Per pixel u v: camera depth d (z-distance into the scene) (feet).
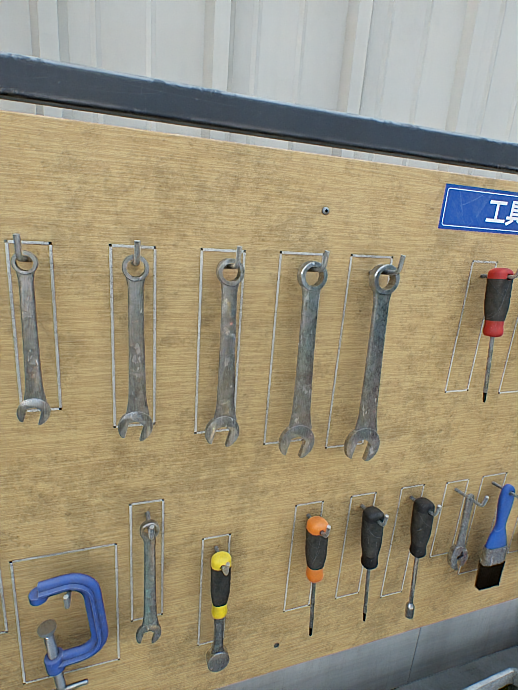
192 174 1.556
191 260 1.646
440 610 2.865
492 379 2.380
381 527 2.203
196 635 2.217
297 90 2.194
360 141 1.851
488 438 2.514
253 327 1.813
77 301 1.555
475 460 2.534
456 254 2.049
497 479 2.654
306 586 2.378
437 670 4.160
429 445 2.370
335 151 2.345
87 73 1.463
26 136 1.361
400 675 3.978
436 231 1.973
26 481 1.687
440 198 1.929
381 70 2.311
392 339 2.072
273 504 2.130
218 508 2.028
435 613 2.856
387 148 1.901
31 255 1.356
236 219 1.656
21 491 1.693
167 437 1.832
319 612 2.476
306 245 1.783
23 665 1.927
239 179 1.616
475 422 2.437
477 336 2.248
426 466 2.411
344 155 2.335
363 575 2.507
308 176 1.700
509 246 2.141
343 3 2.153
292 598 2.369
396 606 2.696
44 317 1.534
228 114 1.646
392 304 2.012
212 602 2.019
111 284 1.574
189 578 2.093
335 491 2.241
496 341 2.304
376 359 1.902
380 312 1.848
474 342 2.254
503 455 2.605
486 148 2.068
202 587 2.137
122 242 1.546
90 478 1.772
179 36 1.964
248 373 1.870
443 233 1.989
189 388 1.799
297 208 1.724
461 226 2.008
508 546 2.906
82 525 1.822
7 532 1.723
